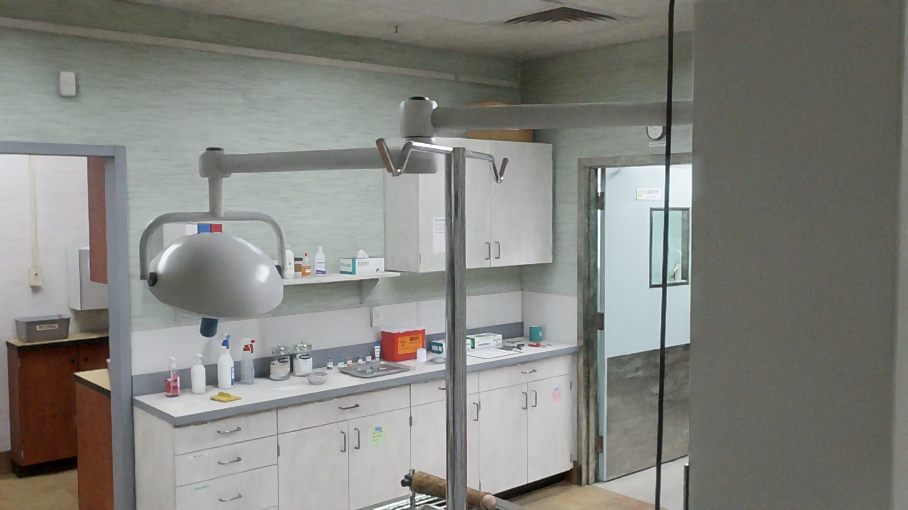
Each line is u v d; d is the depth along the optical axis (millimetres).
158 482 3801
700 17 899
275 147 4450
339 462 4215
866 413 785
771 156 845
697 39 903
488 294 5515
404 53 4986
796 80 823
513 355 5006
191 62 4129
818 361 818
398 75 4963
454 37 4801
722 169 887
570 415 5364
